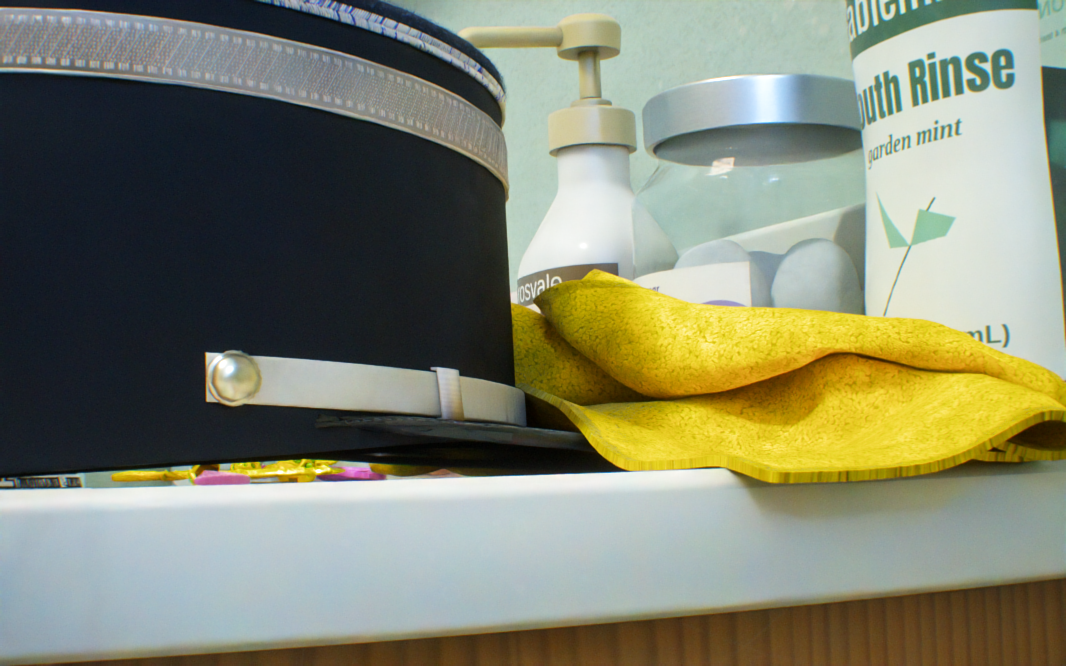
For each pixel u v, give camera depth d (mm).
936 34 414
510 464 515
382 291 367
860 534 331
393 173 371
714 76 680
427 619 286
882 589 334
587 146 607
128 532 264
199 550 269
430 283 378
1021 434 360
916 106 421
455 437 368
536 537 297
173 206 340
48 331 333
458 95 394
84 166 336
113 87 338
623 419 421
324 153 358
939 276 412
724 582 315
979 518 346
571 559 300
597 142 604
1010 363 368
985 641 364
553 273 590
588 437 385
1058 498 358
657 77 720
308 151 355
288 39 353
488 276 403
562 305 440
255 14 349
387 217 369
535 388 423
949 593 360
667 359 419
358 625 280
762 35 649
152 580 265
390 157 370
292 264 352
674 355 417
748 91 486
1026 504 353
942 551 341
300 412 351
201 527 269
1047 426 358
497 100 420
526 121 830
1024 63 402
